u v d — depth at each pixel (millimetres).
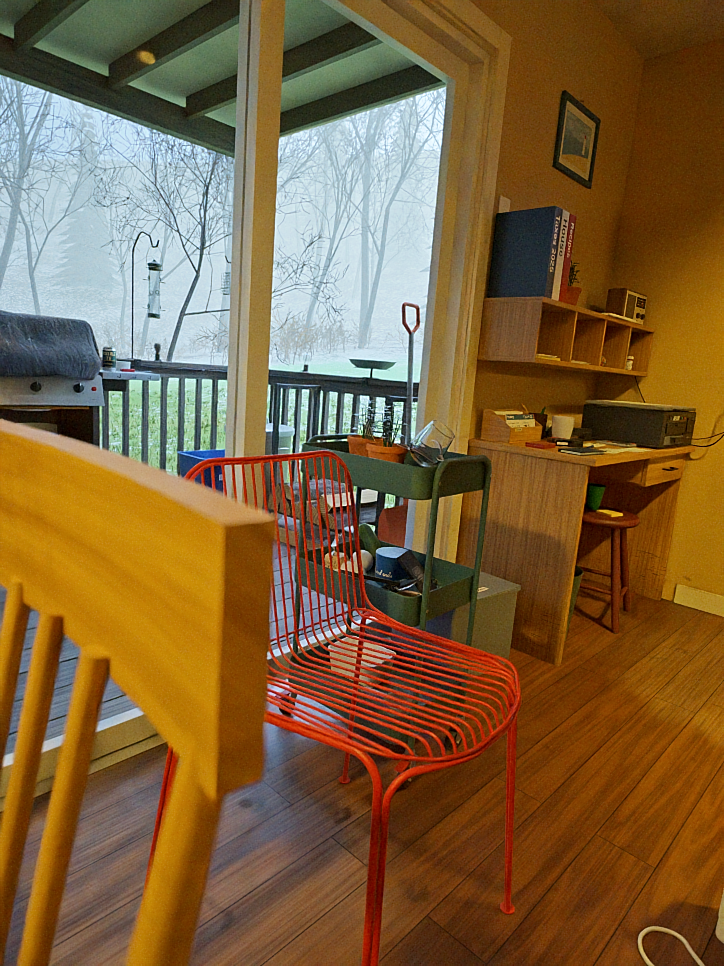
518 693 980
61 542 290
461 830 1332
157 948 204
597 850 1305
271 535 188
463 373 2207
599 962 1051
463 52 1960
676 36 2585
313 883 1167
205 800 202
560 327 2295
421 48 1866
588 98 2496
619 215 2897
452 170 2073
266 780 1444
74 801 262
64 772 259
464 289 2152
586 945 1081
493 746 1646
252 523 183
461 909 1135
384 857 785
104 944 1016
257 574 187
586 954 1064
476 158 2067
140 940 206
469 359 2201
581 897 1182
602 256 2847
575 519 2047
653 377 2873
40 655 294
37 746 299
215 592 183
